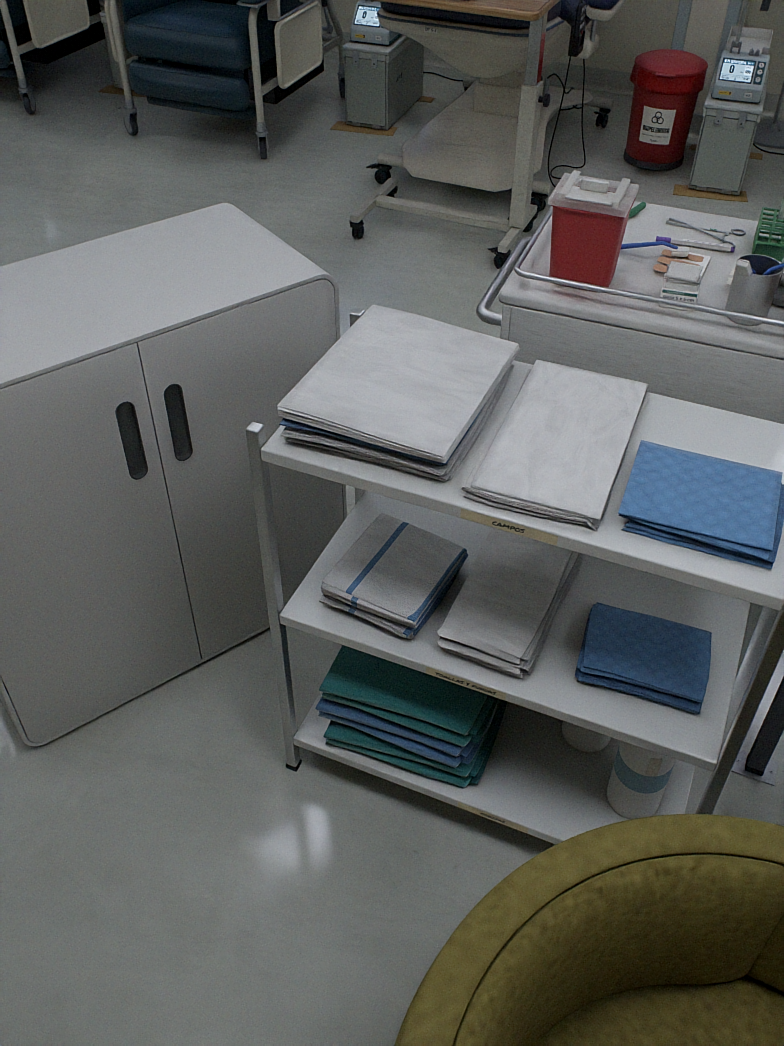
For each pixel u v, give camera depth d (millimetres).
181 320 1658
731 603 1708
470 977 1009
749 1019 1219
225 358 1756
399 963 1721
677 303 1520
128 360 1634
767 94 4745
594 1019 1224
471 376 1472
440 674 1599
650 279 1644
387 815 1937
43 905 1794
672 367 1582
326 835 1903
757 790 1986
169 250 1845
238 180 4169
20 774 1999
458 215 3704
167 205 3982
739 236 1764
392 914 1787
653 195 4093
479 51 3509
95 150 4395
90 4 4909
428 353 1511
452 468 1380
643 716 1527
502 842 1896
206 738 2068
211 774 2003
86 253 1833
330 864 1859
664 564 1259
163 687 2166
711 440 1452
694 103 4131
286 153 4389
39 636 1858
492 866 1858
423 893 1817
